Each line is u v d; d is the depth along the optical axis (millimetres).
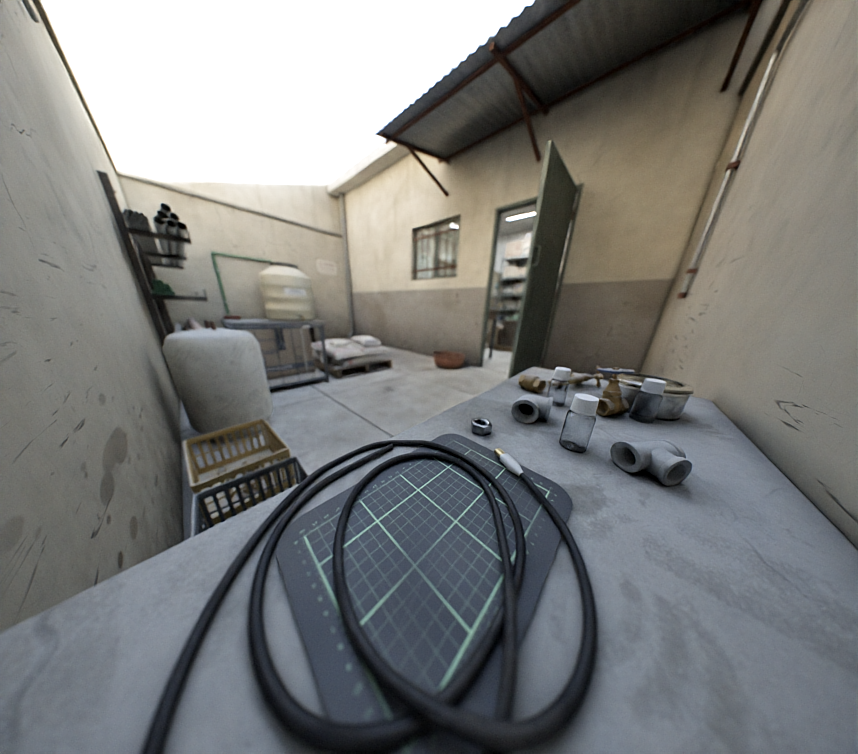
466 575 154
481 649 116
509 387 559
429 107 1893
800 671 120
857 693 113
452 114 2057
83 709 100
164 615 131
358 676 110
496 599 142
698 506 223
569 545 174
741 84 1428
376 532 181
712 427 392
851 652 127
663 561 171
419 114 1969
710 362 614
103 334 624
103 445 436
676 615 140
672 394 394
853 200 316
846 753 97
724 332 588
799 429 283
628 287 2023
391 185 3654
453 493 223
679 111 1634
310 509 203
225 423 1217
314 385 2244
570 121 2040
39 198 506
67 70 1479
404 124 2115
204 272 3435
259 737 95
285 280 3569
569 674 115
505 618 125
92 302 620
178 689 103
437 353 3344
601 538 187
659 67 1651
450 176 2934
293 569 154
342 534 173
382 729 93
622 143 1856
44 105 768
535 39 1435
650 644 127
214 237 3424
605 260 2088
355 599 139
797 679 117
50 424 315
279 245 4043
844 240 309
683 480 259
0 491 220
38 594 224
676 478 250
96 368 513
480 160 2639
